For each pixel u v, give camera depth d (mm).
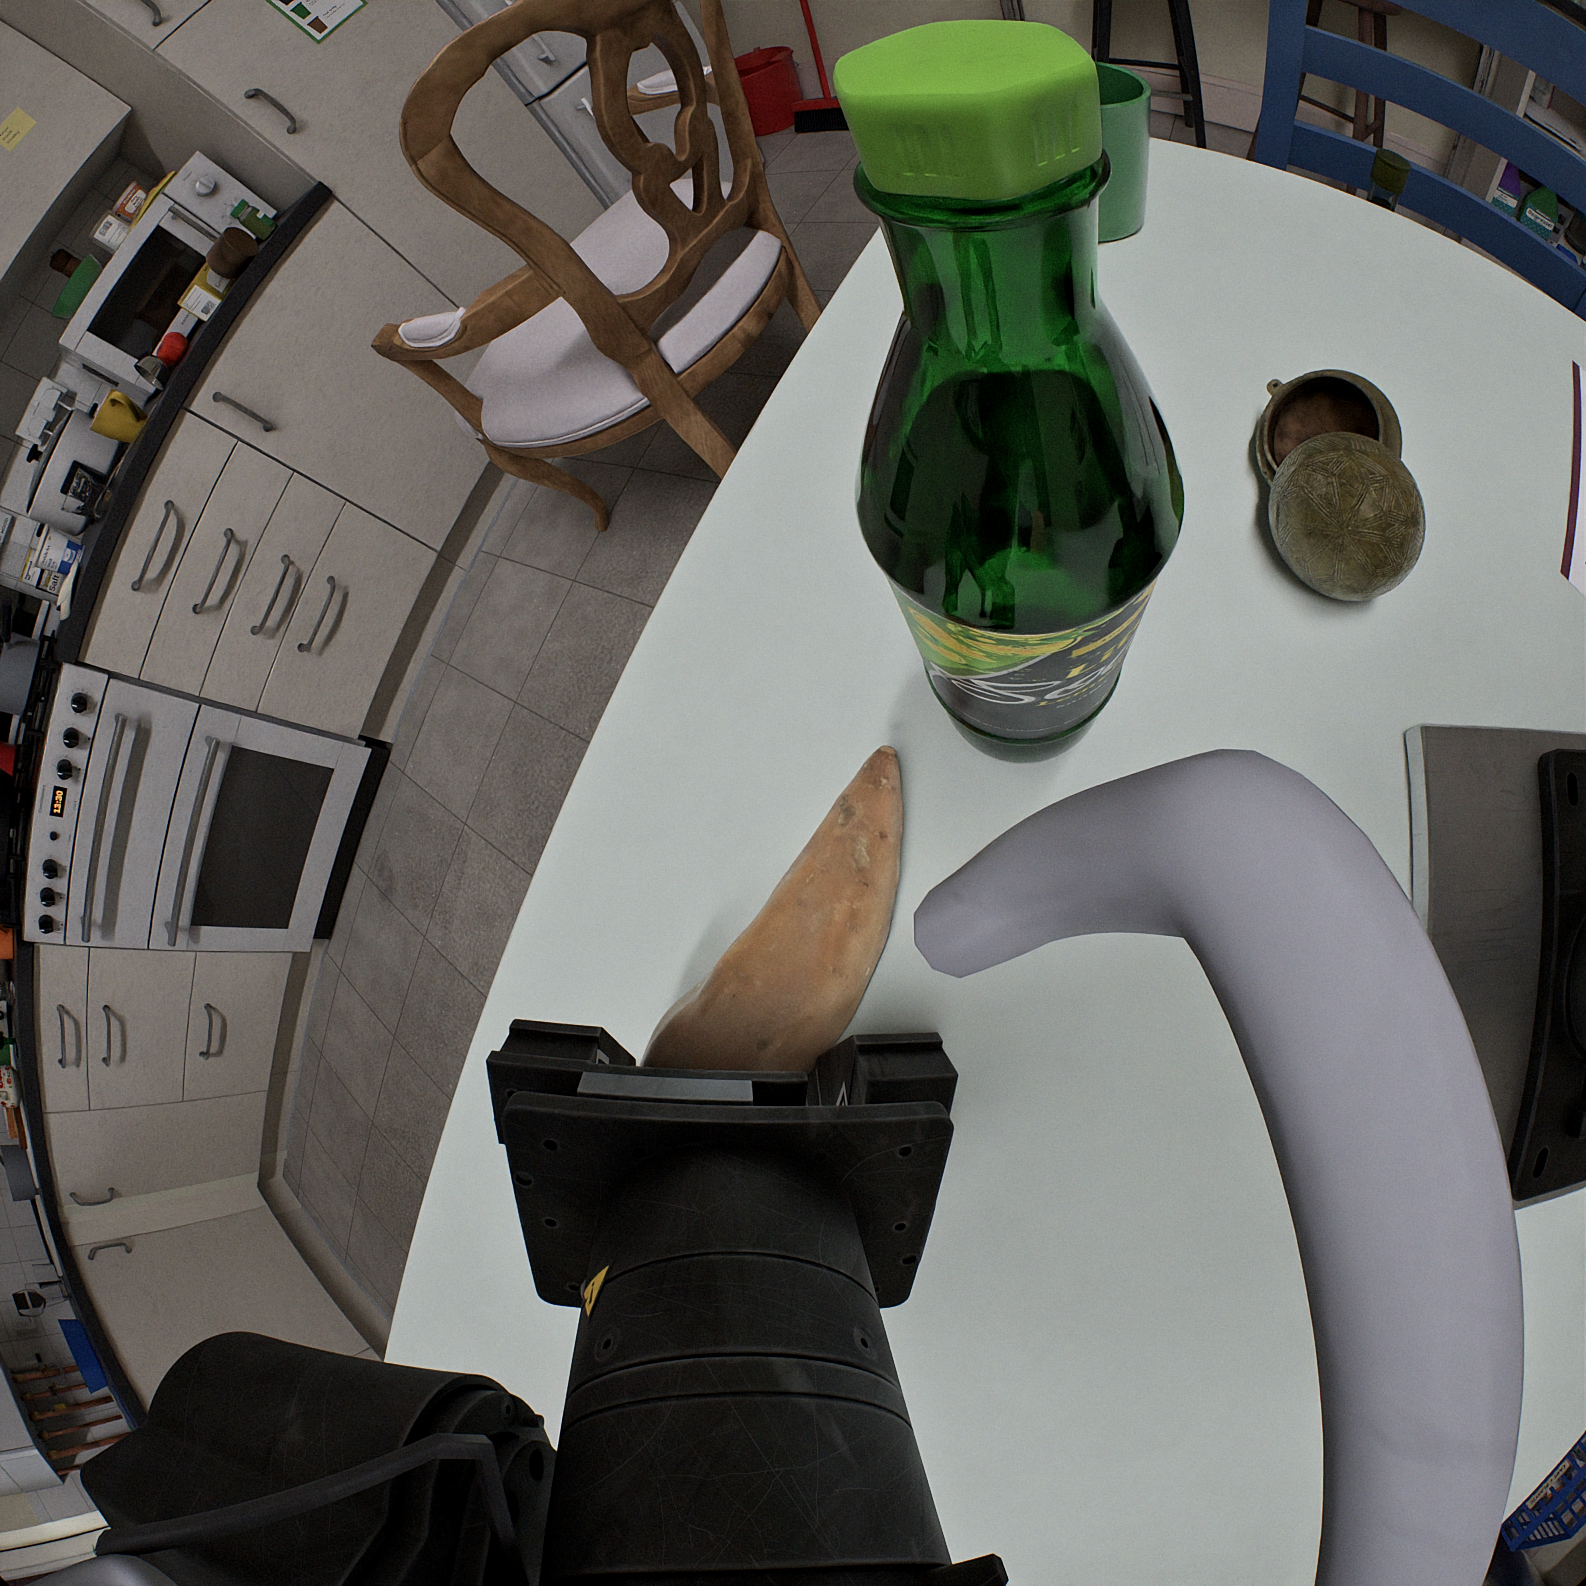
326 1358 63
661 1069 140
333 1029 1435
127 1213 869
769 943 216
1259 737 210
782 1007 207
